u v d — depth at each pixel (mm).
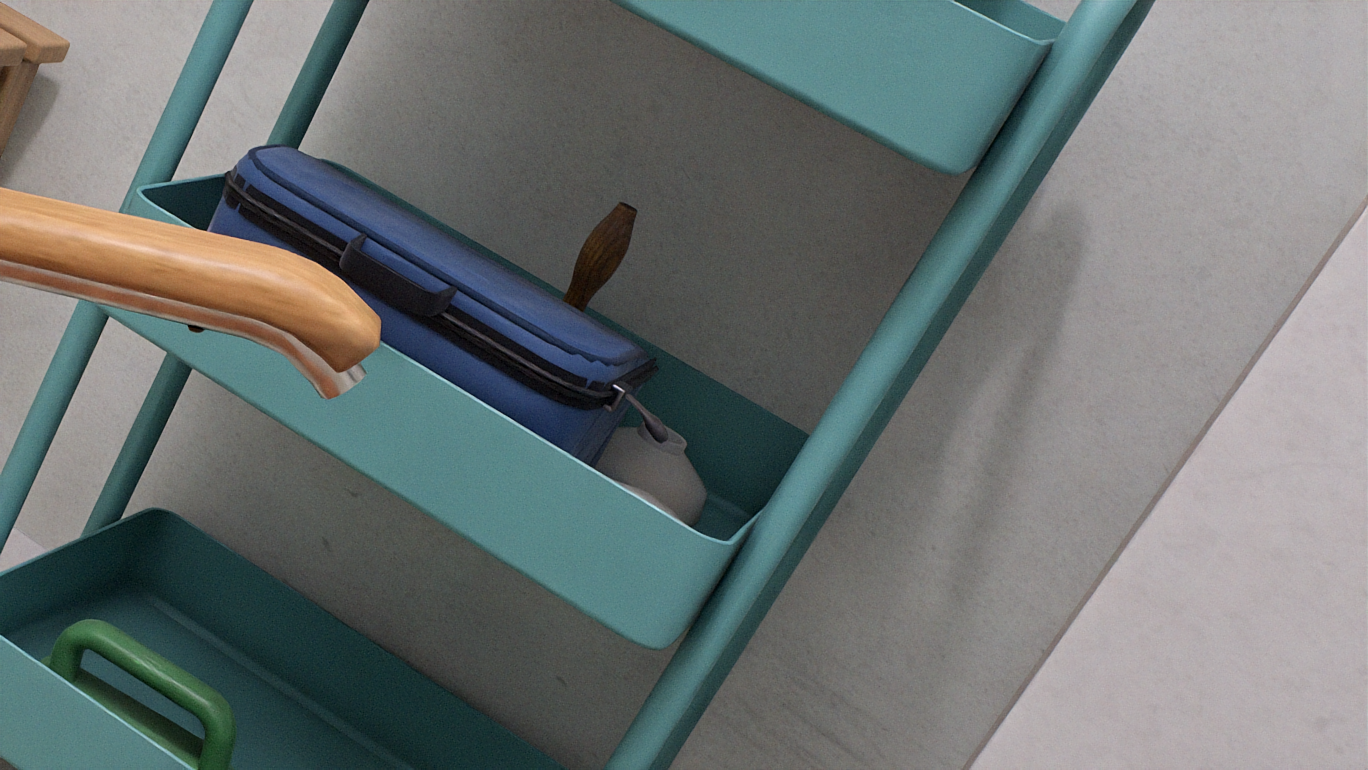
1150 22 1296
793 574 1458
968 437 1390
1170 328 1325
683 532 1152
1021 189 1258
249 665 1624
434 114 1506
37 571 1488
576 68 1455
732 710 1496
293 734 1563
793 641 1467
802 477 1168
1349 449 1050
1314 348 1047
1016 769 1149
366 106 1527
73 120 1633
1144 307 1329
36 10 1628
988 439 1385
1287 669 1083
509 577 1549
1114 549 1364
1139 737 1120
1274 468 1066
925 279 1119
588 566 1180
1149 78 1302
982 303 1370
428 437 1206
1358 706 1073
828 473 1165
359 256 1186
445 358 1204
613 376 1193
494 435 1189
